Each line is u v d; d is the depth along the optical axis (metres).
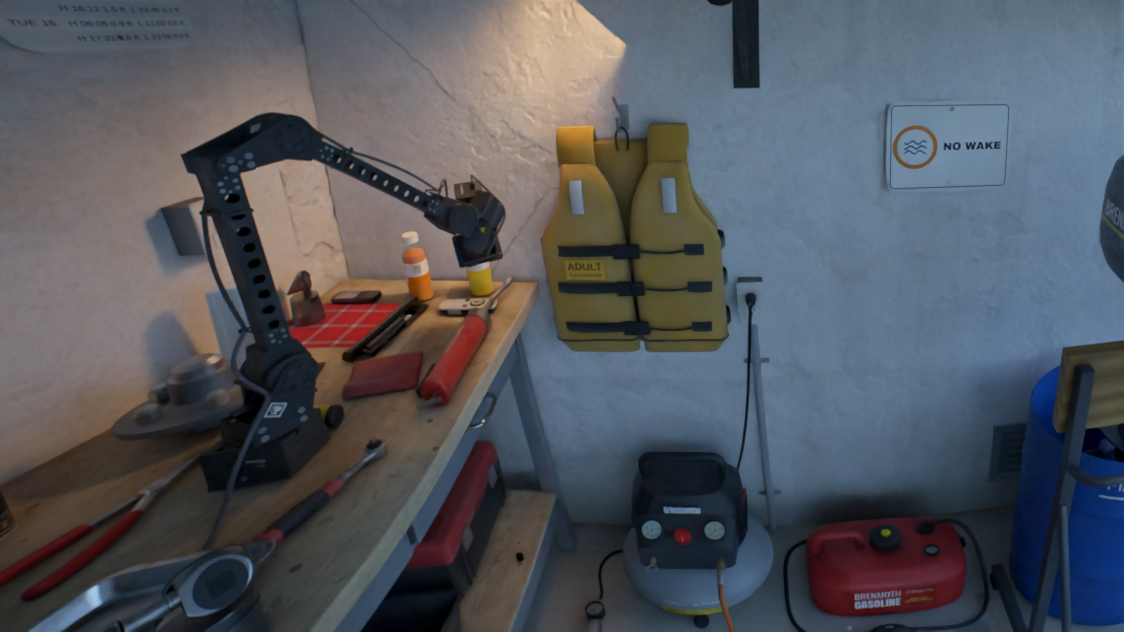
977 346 1.981
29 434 1.007
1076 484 1.567
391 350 1.306
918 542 1.807
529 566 1.488
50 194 1.007
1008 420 2.071
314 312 1.365
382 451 1.001
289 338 0.957
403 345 1.331
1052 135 1.850
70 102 1.028
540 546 1.570
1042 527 1.668
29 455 1.010
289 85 1.414
